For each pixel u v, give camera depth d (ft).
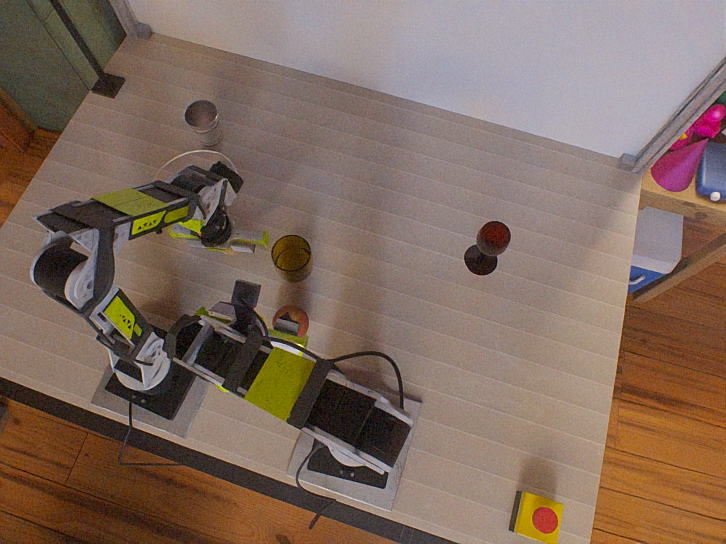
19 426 5.861
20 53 5.744
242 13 3.696
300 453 2.979
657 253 5.507
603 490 5.735
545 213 3.644
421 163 3.777
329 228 3.566
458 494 2.951
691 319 6.507
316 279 3.425
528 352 3.269
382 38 3.503
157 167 3.723
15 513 5.517
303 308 3.349
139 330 2.492
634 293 6.573
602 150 3.809
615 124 3.533
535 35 3.091
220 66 4.081
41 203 3.597
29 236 3.501
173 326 2.303
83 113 3.891
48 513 5.528
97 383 3.143
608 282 3.458
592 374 3.224
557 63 3.227
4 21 5.261
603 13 2.815
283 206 3.623
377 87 3.974
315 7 3.436
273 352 1.958
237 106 3.937
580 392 3.181
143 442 3.030
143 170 3.712
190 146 3.795
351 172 3.737
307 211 3.612
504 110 3.762
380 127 3.889
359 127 3.885
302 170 3.735
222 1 3.647
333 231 3.559
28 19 5.122
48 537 5.439
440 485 2.968
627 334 6.420
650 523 5.611
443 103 3.903
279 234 3.542
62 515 5.525
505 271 3.473
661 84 3.111
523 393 3.173
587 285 3.447
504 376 3.210
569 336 3.313
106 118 3.877
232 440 3.037
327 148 3.810
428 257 3.500
